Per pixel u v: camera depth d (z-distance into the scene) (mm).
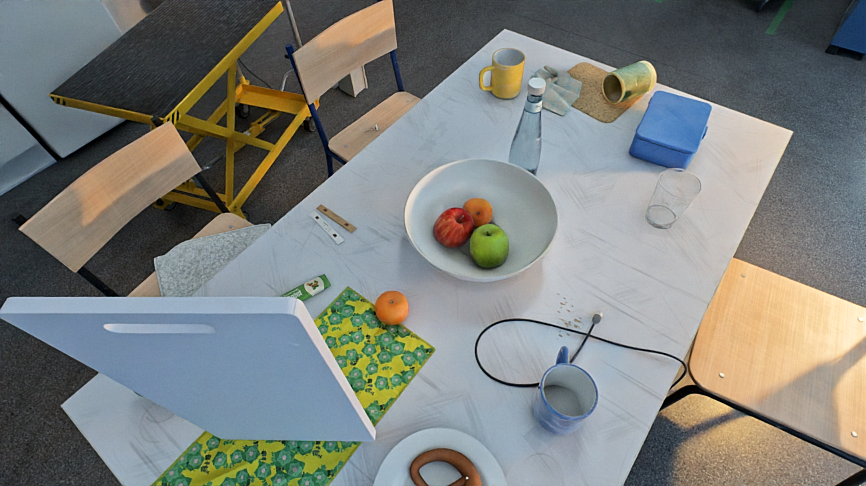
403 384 776
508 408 747
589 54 2540
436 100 1208
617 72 1109
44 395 1554
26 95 1944
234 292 896
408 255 928
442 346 813
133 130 2334
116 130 2340
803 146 2068
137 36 1652
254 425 656
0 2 1742
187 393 537
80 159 2226
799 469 1330
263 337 398
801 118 2173
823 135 2102
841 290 1651
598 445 709
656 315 830
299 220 993
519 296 864
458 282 887
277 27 2843
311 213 999
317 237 965
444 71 2508
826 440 958
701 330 1109
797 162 2014
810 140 2087
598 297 855
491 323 835
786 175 1974
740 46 2522
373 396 767
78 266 1093
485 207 911
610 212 969
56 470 1415
